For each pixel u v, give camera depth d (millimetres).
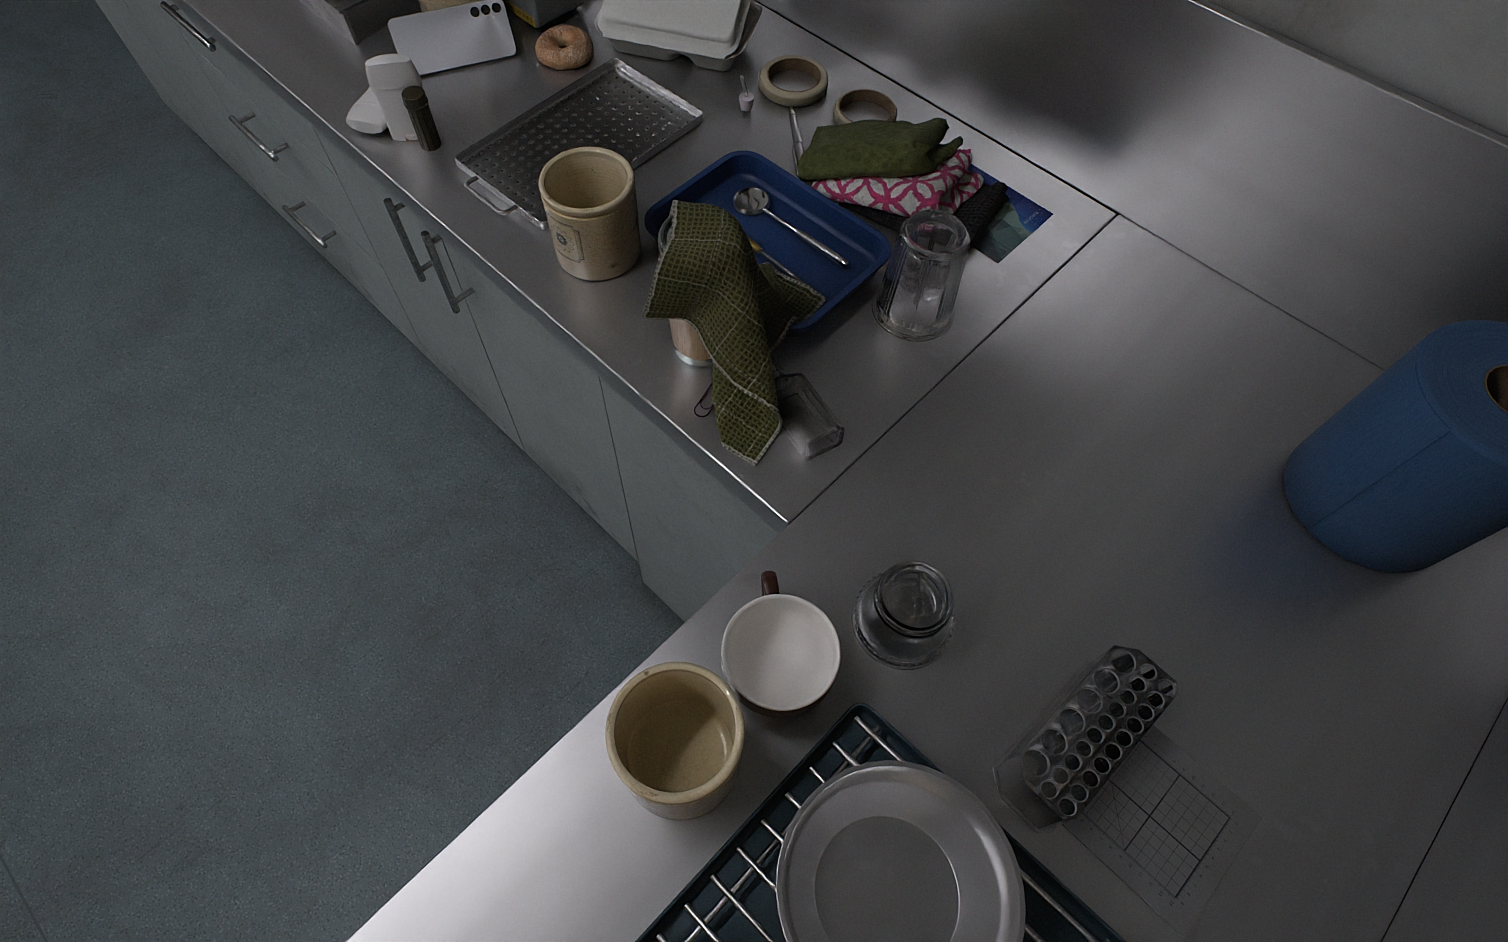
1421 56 786
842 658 800
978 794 741
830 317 1006
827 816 683
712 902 692
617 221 957
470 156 1129
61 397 2006
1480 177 801
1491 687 797
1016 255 1061
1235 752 763
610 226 956
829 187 1084
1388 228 883
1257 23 862
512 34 1227
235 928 1464
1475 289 862
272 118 1572
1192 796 741
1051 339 995
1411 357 749
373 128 1138
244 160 2052
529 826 722
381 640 1723
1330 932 693
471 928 684
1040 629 818
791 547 856
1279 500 893
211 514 1859
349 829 1546
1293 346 996
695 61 1221
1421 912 676
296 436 1962
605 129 1160
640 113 1178
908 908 668
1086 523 875
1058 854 718
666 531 1402
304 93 1196
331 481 1904
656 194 1104
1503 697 792
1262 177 941
